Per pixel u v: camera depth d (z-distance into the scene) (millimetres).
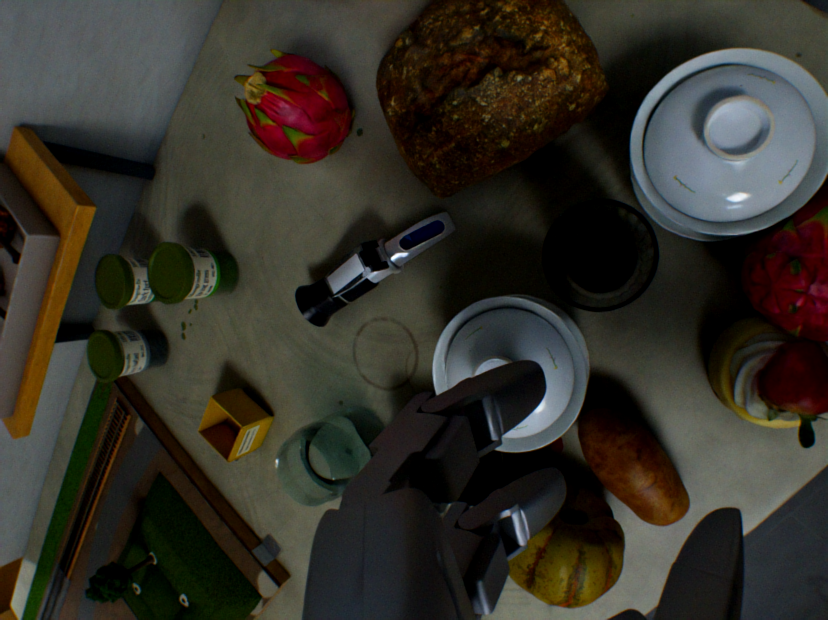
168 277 432
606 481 308
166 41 463
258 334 488
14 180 390
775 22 273
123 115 481
